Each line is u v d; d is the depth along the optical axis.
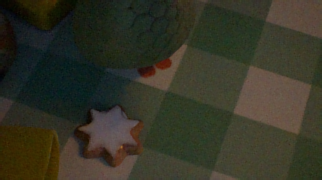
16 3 0.524
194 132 0.489
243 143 0.486
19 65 0.520
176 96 0.510
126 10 0.454
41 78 0.513
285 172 0.472
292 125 0.499
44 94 0.503
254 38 0.554
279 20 0.570
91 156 0.467
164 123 0.493
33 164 0.437
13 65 0.519
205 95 0.512
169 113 0.499
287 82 0.526
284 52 0.546
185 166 0.470
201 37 0.551
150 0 0.455
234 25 0.562
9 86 0.506
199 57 0.537
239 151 0.481
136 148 0.469
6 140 0.448
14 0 0.524
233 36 0.554
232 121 0.498
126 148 0.469
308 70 0.535
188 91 0.514
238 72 0.529
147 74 0.522
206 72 0.527
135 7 0.453
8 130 0.451
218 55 0.539
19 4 0.522
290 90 0.521
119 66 0.488
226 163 0.474
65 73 0.517
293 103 0.512
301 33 0.562
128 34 0.459
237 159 0.476
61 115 0.491
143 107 0.501
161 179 0.462
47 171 0.441
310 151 0.484
